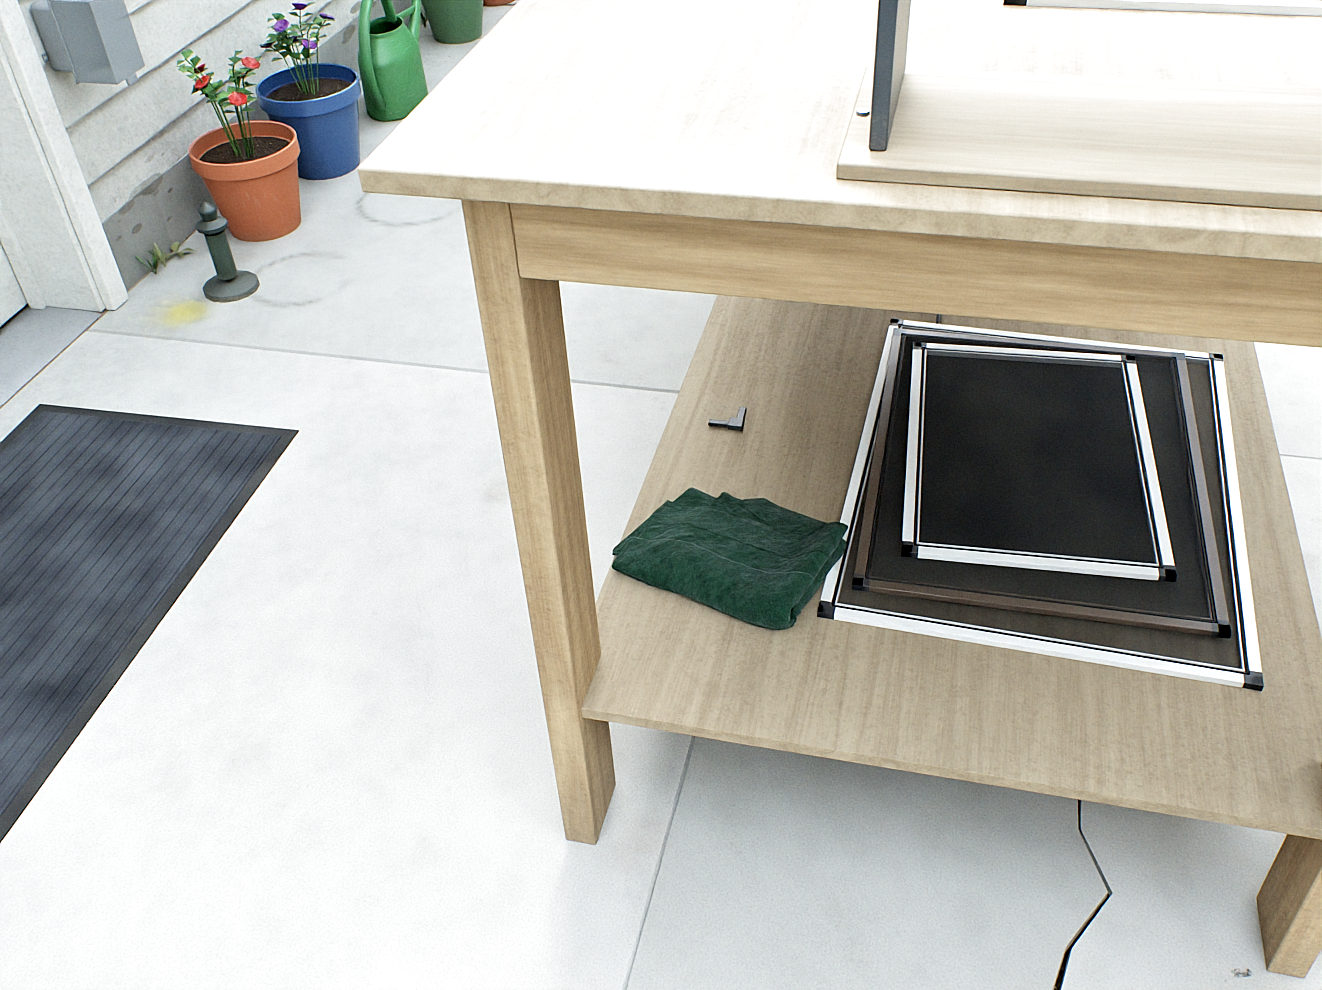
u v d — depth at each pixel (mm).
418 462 1977
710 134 857
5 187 2236
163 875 1403
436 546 1819
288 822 1452
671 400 2080
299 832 1440
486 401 2101
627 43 1001
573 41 1010
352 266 2487
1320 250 717
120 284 2389
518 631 1677
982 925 1312
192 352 2262
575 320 2291
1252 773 1168
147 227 2486
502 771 1496
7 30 2036
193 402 2136
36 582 1790
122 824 1459
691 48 986
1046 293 831
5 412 2137
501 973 1293
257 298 2404
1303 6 980
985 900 1334
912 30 996
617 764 1496
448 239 2558
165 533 1862
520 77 954
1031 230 752
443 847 1416
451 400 2107
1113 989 1251
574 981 1283
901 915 1325
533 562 1125
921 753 1202
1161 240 736
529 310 961
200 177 2639
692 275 889
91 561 1818
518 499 1078
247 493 1930
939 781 1457
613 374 2147
